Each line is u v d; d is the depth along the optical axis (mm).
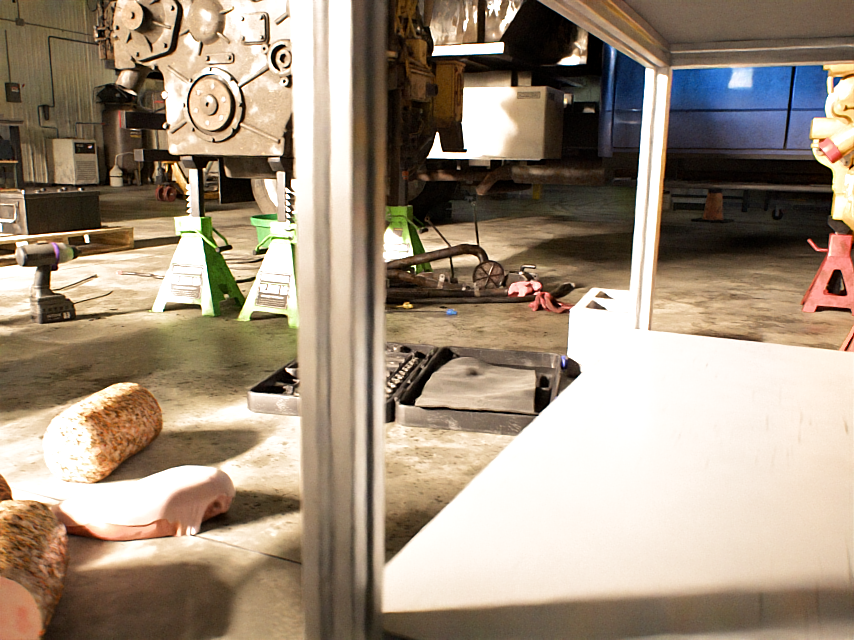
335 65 475
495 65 5434
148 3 2652
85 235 4850
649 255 1622
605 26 1072
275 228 2732
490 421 1676
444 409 1695
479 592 649
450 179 6317
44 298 2653
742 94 4450
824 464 936
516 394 1821
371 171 509
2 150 8307
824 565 702
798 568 696
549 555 712
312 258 508
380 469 562
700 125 4569
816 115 4313
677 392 1215
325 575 560
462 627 601
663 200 9065
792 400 1184
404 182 3667
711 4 1133
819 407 1152
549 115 4859
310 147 494
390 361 2164
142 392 1544
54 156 12104
